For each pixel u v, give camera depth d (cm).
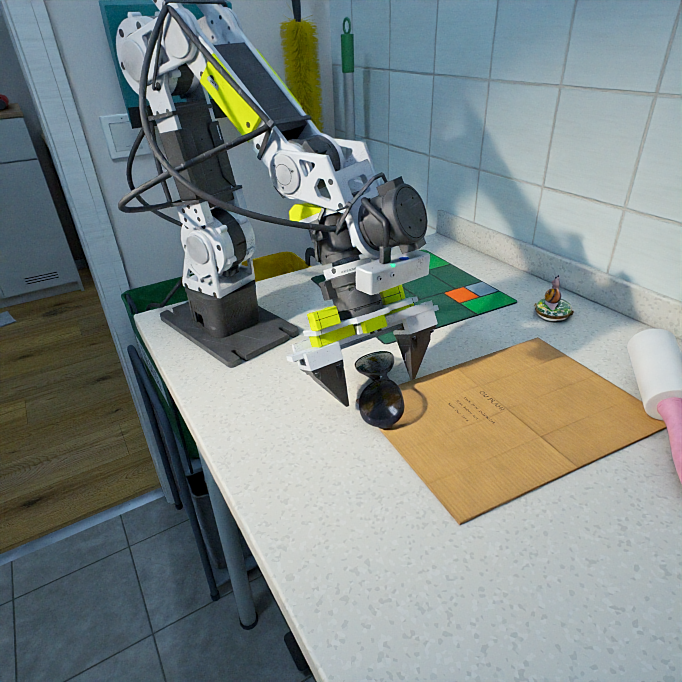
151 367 117.3
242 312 77.8
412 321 62.8
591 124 76.7
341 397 61.3
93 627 134.7
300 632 41.1
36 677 125.4
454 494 51.4
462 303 85.0
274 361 73.2
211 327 76.5
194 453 116.7
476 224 102.1
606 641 39.7
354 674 38.3
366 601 42.9
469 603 42.4
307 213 60.5
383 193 53.7
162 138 64.9
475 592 43.2
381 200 53.4
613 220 78.2
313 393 66.7
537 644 39.6
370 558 46.2
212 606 137.8
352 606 42.6
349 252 58.4
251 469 55.9
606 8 70.3
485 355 71.7
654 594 42.6
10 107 263.9
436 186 110.3
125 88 105.2
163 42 57.2
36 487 176.0
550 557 45.7
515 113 87.5
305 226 53.4
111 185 117.5
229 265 72.0
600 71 73.4
